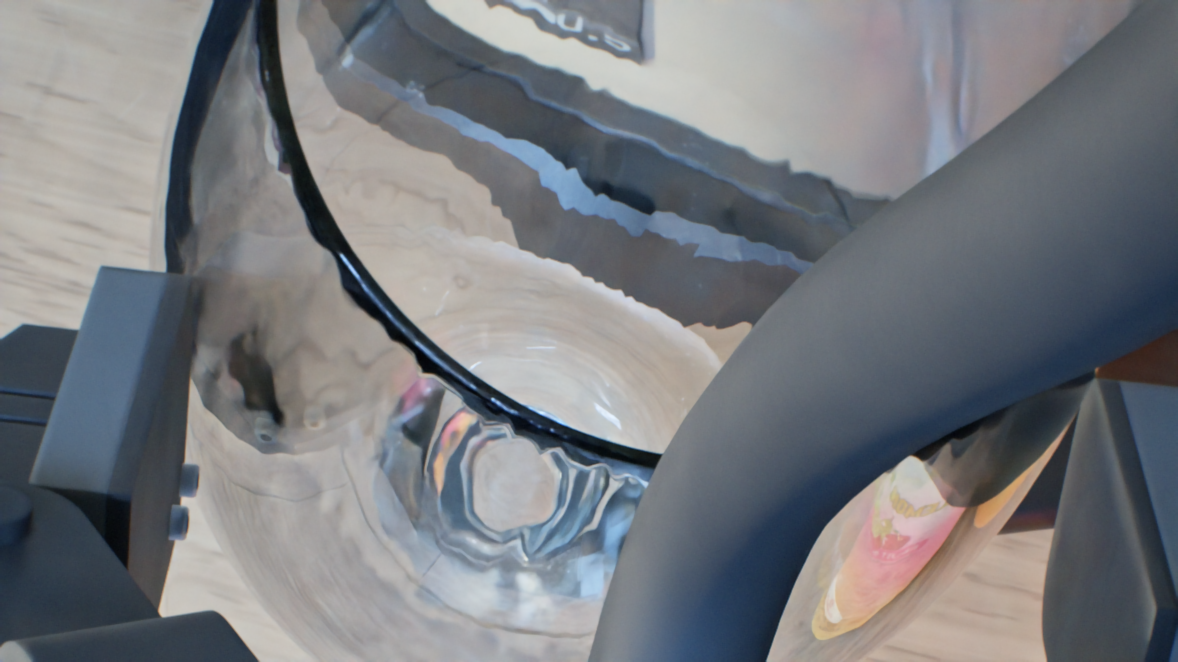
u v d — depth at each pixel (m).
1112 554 0.235
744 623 0.139
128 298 0.240
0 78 0.503
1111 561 0.235
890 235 0.099
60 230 0.495
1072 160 0.084
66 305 0.492
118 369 0.230
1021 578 0.476
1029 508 0.436
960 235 0.092
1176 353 0.486
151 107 0.501
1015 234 0.088
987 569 0.477
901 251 0.097
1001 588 0.476
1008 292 0.090
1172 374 0.485
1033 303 0.089
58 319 0.491
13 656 0.189
